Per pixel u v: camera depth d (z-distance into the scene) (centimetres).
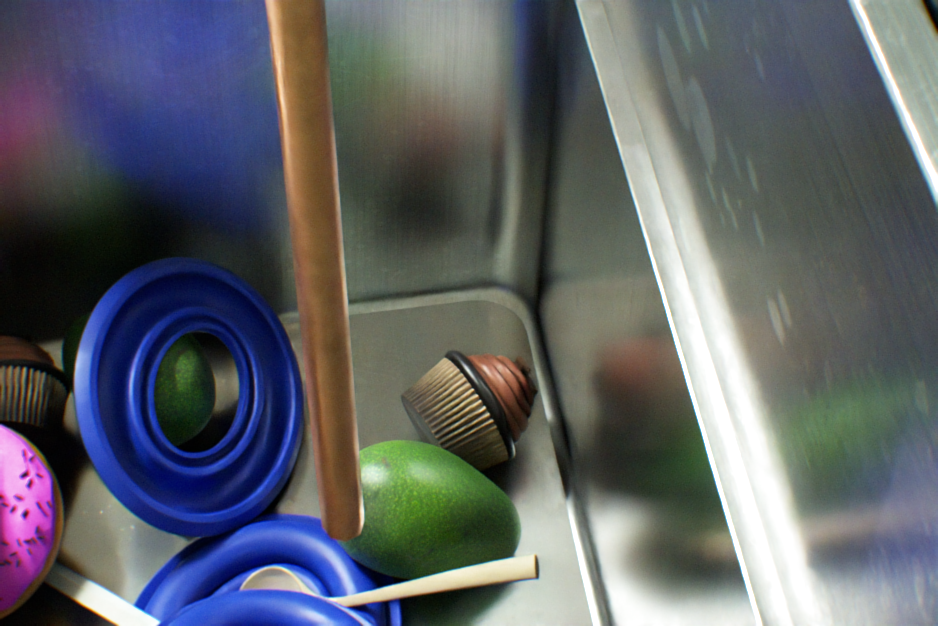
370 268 108.0
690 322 76.8
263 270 106.8
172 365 99.3
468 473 95.5
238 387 106.2
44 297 105.7
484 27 96.6
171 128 98.3
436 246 107.5
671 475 79.1
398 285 109.3
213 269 103.0
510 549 96.8
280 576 96.5
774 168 63.0
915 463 52.4
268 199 102.9
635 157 82.7
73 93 95.7
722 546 71.9
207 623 90.7
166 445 96.7
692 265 77.0
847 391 57.9
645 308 81.0
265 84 97.1
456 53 97.6
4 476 95.0
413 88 98.8
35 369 100.1
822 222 58.4
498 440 99.0
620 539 91.0
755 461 70.5
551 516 100.6
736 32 65.8
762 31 62.5
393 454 94.4
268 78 96.9
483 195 105.2
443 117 100.6
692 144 74.4
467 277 109.7
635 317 83.1
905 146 50.1
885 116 51.4
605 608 96.3
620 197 83.8
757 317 67.6
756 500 71.0
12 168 98.6
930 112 50.1
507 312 109.6
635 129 83.9
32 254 103.2
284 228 104.7
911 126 49.8
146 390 97.5
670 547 80.6
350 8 94.5
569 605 97.1
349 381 48.6
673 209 79.3
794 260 62.0
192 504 98.3
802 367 62.6
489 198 105.3
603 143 86.3
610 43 87.5
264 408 103.7
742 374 70.9
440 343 108.1
